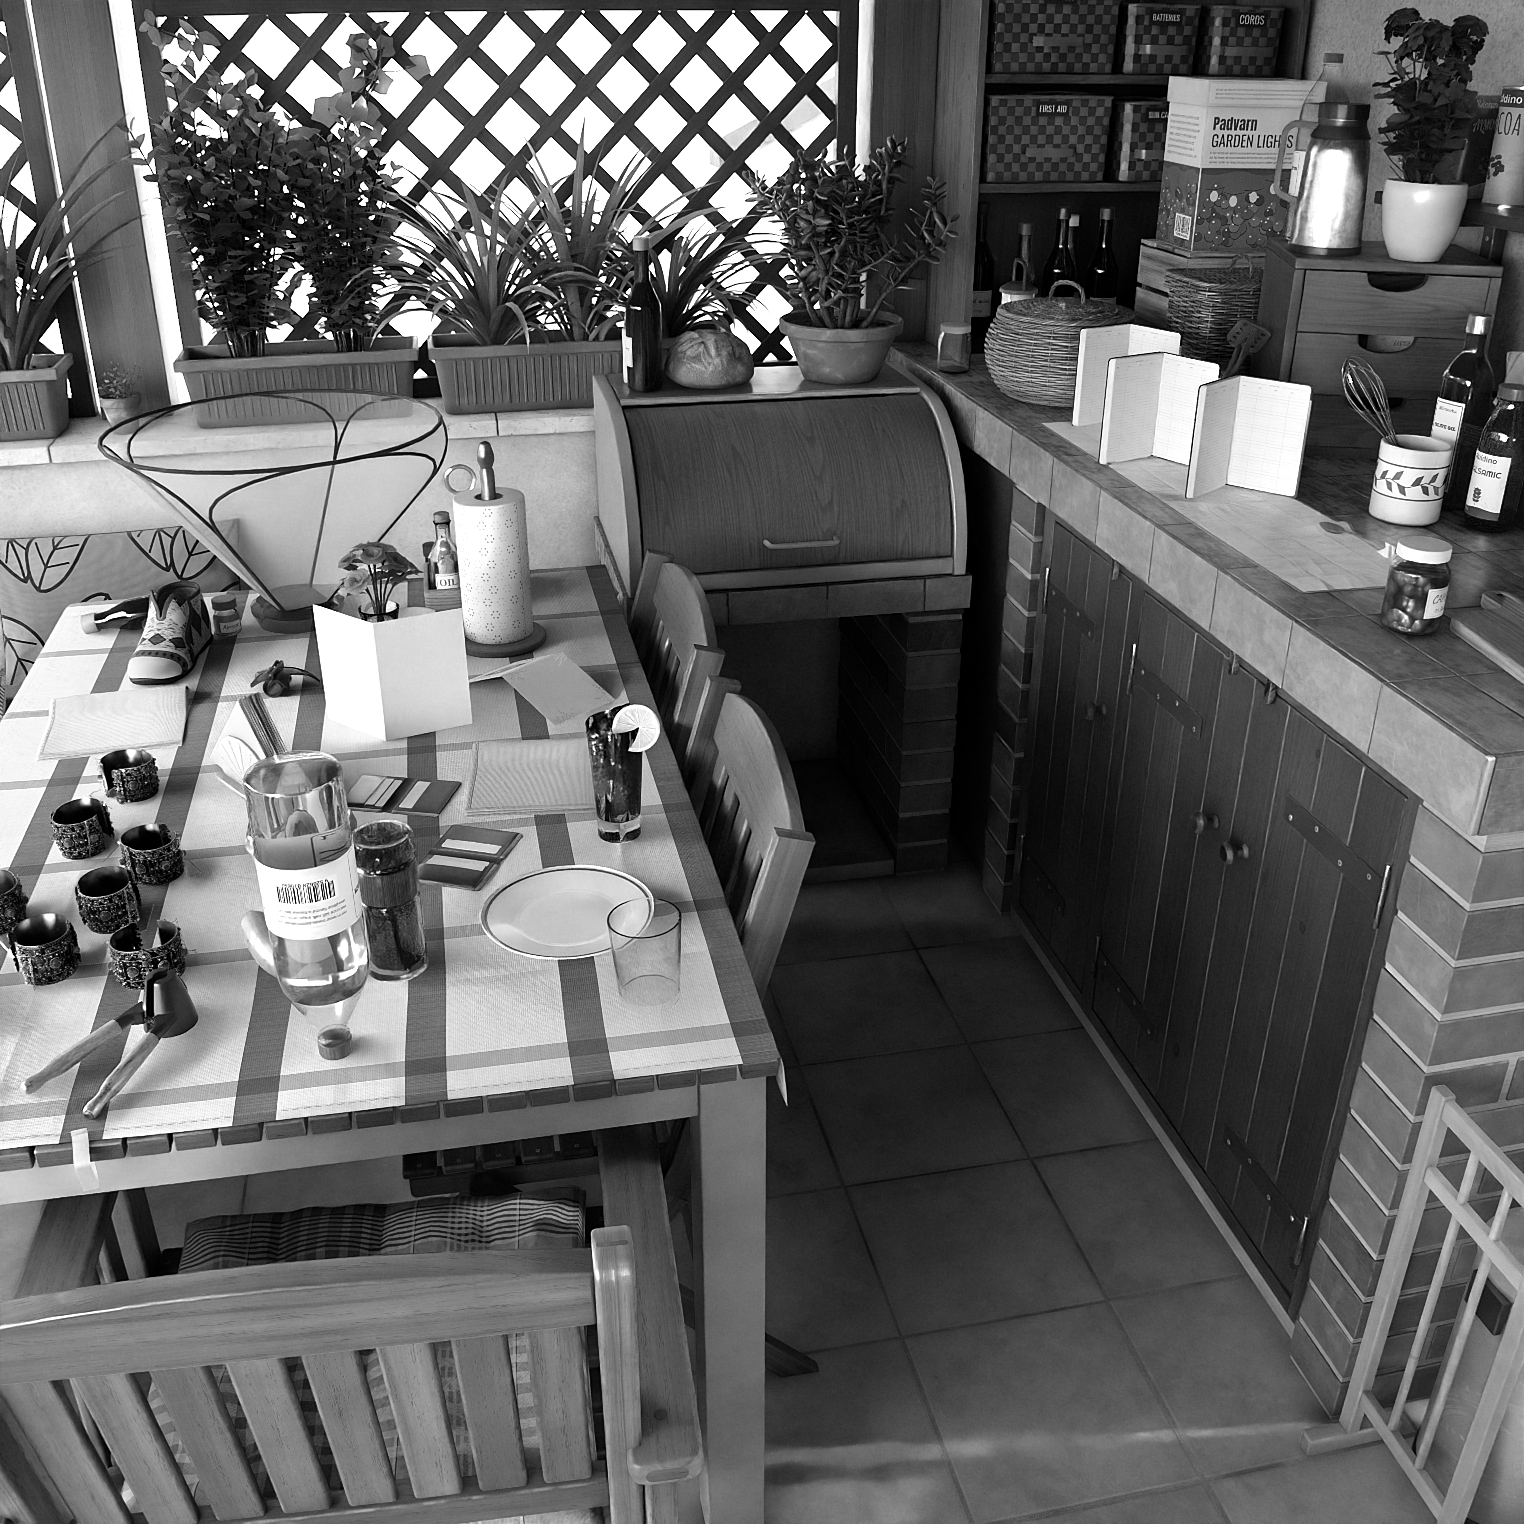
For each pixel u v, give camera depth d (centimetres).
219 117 284.8
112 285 307.4
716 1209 156.8
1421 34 220.5
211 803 193.1
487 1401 118.5
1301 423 229.3
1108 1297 219.5
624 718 177.5
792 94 323.8
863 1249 228.4
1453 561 208.1
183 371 302.2
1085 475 246.6
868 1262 226.0
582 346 317.1
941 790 320.6
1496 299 242.4
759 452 287.7
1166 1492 189.4
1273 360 258.4
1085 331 266.8
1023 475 271.1
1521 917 163.9
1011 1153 248.0
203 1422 114.5
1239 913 216.5
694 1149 157.4
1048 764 284.5
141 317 311.4
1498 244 260.6
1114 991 263.5
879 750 332.7
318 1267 105.5
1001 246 346.5
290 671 224.0
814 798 352.6
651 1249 142.7
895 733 317.9
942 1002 286.3
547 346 310.8
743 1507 179.7
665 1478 121.6
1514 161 239.9
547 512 329.6
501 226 324.3
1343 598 194.3
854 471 289.6
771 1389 204.6
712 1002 154.3
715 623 290.2
